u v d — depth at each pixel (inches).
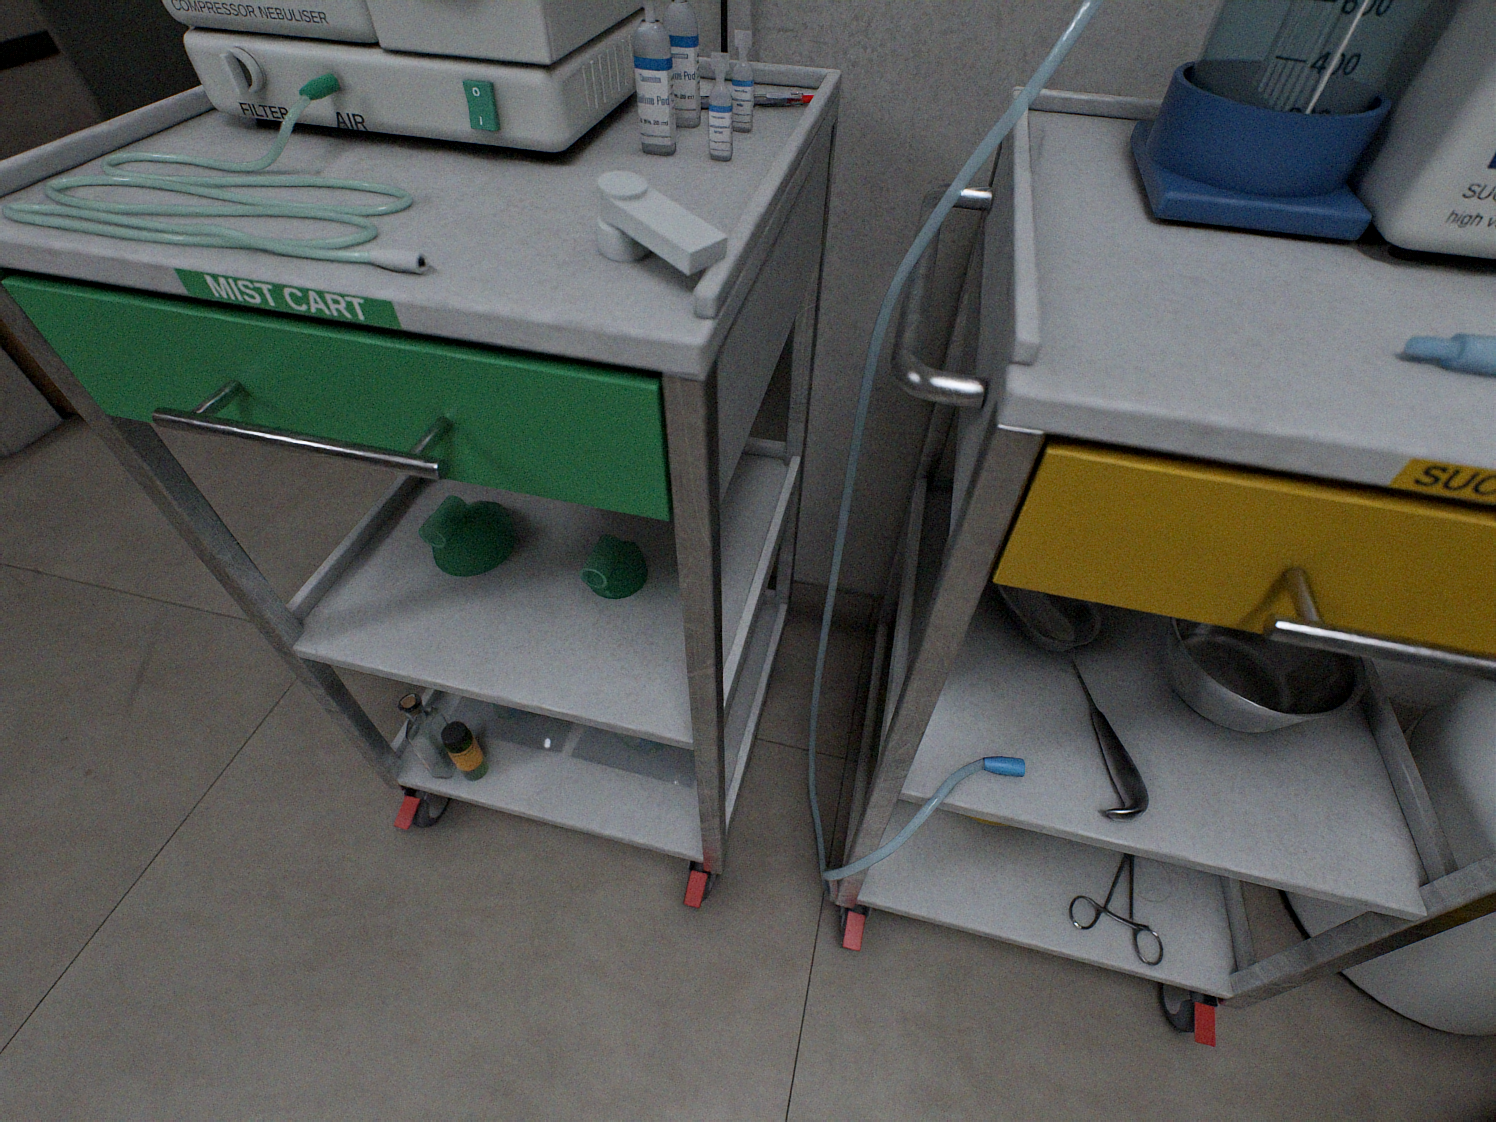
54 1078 32.06
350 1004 34.20
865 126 27.63
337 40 18.04
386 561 30.78
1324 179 16.36
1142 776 24.88
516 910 37.16
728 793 35.36
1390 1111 32.31
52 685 45.48
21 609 49.43
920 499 33.00
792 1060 33.10
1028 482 14.23
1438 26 15.17
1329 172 16.26
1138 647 28.59
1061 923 32.39
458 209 16.97
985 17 24.40
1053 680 27.45
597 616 29.04
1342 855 23.19
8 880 37.61
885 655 42.03
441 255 15.38
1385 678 41.86
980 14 24.37
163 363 17.30
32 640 47.74
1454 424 12.07
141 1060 32.56
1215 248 16.45
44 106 118.71
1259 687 27.40
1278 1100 32.49
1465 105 13.98
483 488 34.00
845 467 40.04
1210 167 16.75
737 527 32.62
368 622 28.59
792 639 49.16
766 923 37.01
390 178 18.14
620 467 16.16
